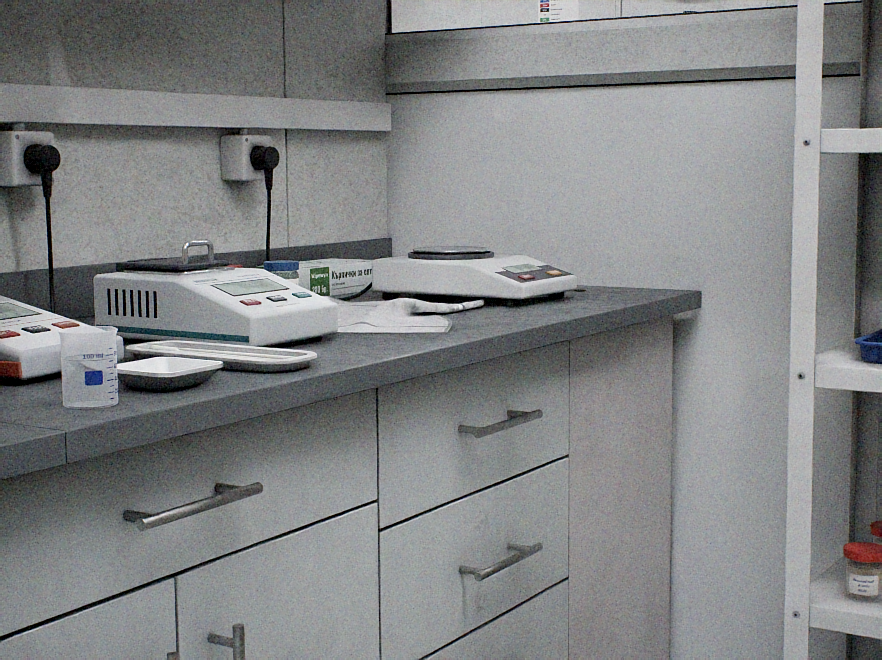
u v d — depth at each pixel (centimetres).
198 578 140.1
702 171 237.6
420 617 176.0
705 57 232.9
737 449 239.4
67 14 199.6
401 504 170.8
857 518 224.6
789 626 197.1
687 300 231.4
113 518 129.7
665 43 236.4
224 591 143.6
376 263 224.9
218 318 164.7
